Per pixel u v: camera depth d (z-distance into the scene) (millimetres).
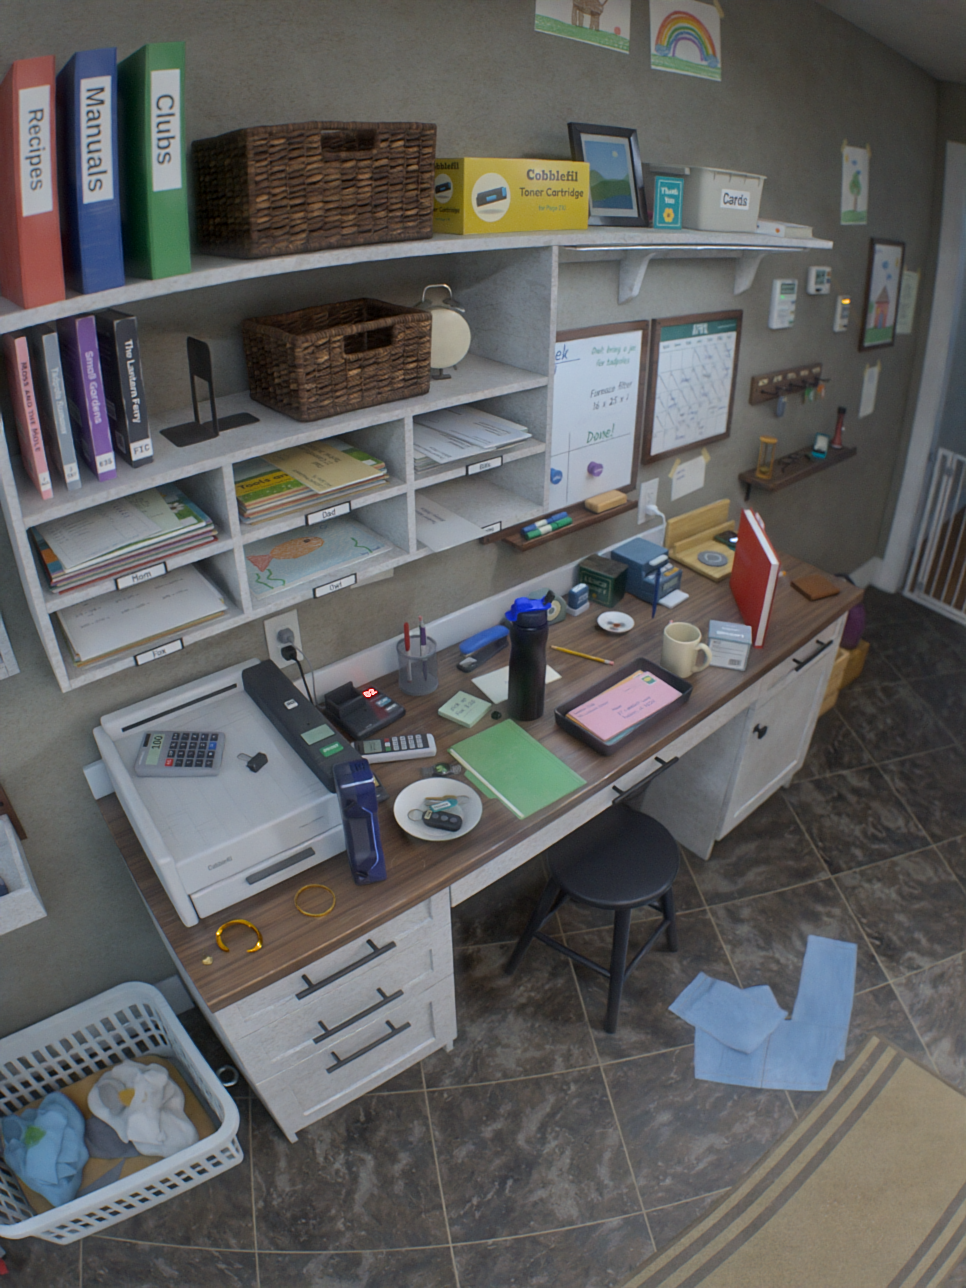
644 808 2300
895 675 2922
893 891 1983
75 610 1018
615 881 1563
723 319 1959
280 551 1236
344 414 1097
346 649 1589
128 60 706
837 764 2486
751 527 1822
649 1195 1269
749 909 1982
